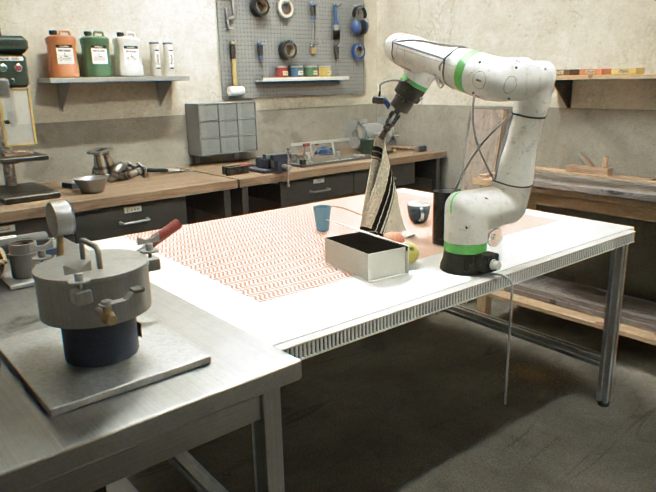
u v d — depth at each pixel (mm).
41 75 3150
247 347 1186
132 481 2250
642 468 2262
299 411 2700
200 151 3639
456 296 1811
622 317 3057
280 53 3992
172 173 3456
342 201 3128
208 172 3458
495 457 2346
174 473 2291
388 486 2193
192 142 3692
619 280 2523
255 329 1551
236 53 3818
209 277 1965
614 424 2548
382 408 2709
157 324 1268
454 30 4043
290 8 3977
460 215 1896
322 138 4415
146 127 3559
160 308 1400
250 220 2749
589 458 2327
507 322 3040
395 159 3916
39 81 3121
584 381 2908
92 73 3168
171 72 3474
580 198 2955
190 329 1278
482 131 3927
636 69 3073
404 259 1949
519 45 3712
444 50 1882
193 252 2256
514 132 1916
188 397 1003
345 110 4506
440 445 2429
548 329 3507
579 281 3700
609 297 2568
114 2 3316
